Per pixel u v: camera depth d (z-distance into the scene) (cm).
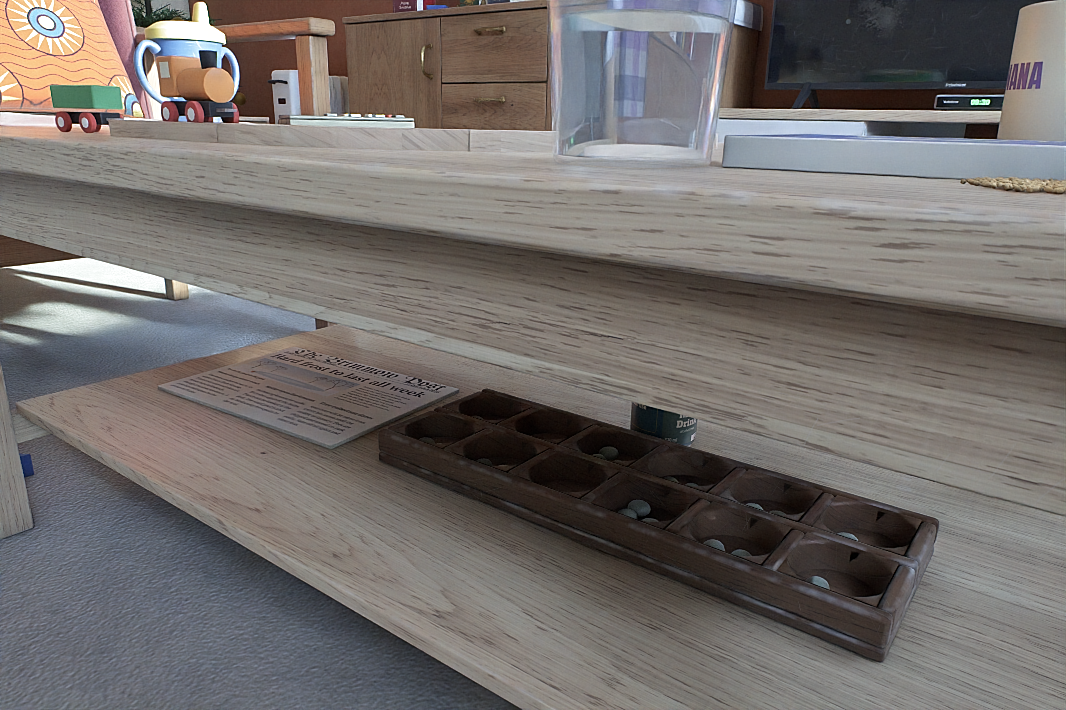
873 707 42.2
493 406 79.7
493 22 235.0
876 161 30.8
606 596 51.5
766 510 61.5
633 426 74.5
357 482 66.8
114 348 152.3
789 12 202.9
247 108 393.5
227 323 172.3
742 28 219.8
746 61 226.5
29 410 81.1
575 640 47.1
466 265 32.6
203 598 74.6
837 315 23.6
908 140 30.6
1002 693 43.5
